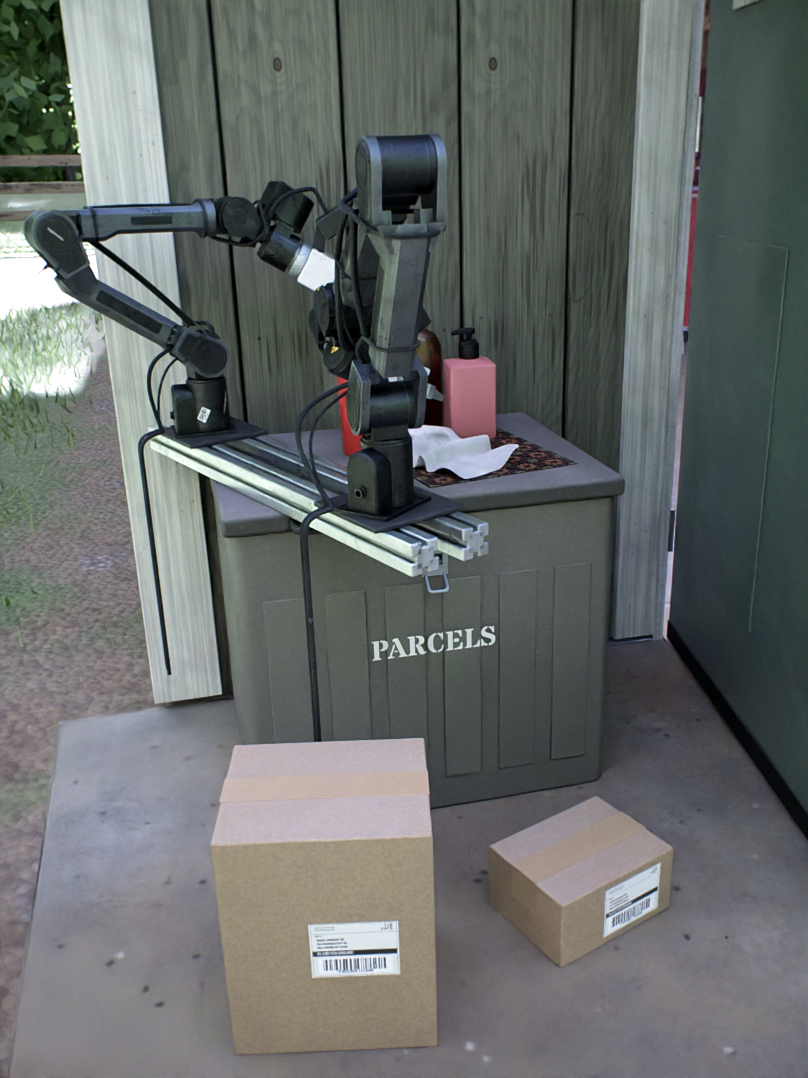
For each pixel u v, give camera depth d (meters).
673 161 1.828
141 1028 1.245
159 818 1.645
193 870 1.521
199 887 1.485
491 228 1.815
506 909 1.394
